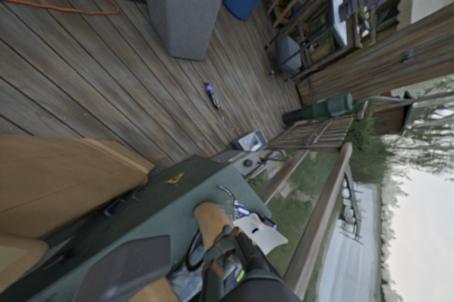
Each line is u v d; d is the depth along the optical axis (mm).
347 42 1365
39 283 178
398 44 1158
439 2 2523
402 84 1302
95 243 225
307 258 290
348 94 1150
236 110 1259
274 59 1712
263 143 1289
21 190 203
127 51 723
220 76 1138
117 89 694
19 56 507
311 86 1905
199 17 647
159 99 824
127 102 721
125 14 723
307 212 3574
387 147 3383
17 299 164
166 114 851
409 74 1230
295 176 3062
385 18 3113
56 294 155
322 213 376
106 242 212
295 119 1686
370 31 1350
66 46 583
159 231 226
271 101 1657
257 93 1473
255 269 55
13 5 500
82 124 612
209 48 1067
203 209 243
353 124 3474
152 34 803
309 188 3660
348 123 1038
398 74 1276
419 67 1166
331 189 447
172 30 674
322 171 4471
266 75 1591
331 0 929
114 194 368
